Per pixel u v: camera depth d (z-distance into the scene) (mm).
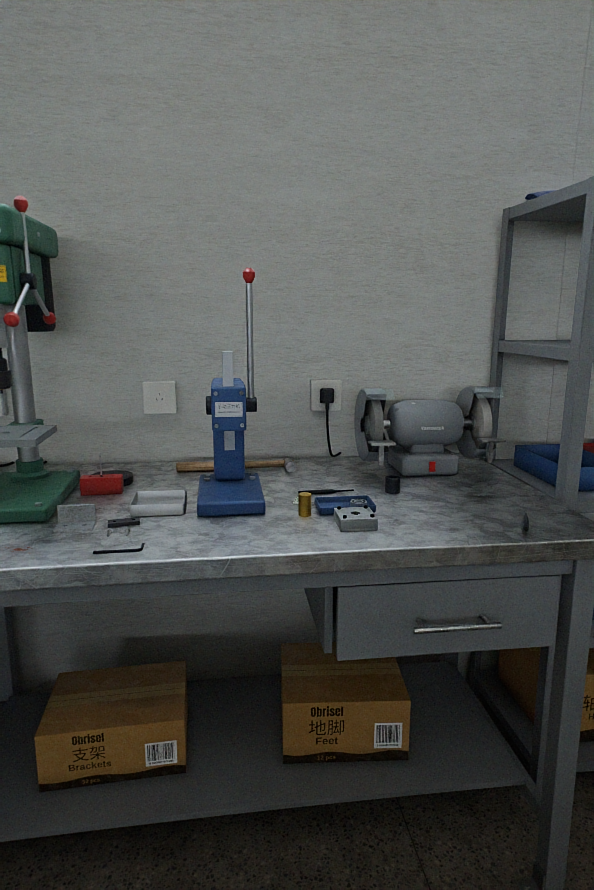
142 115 1502
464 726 1562
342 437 1750
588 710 1608
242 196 1572
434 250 1668
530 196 1666
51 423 1633
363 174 1600
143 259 1573
